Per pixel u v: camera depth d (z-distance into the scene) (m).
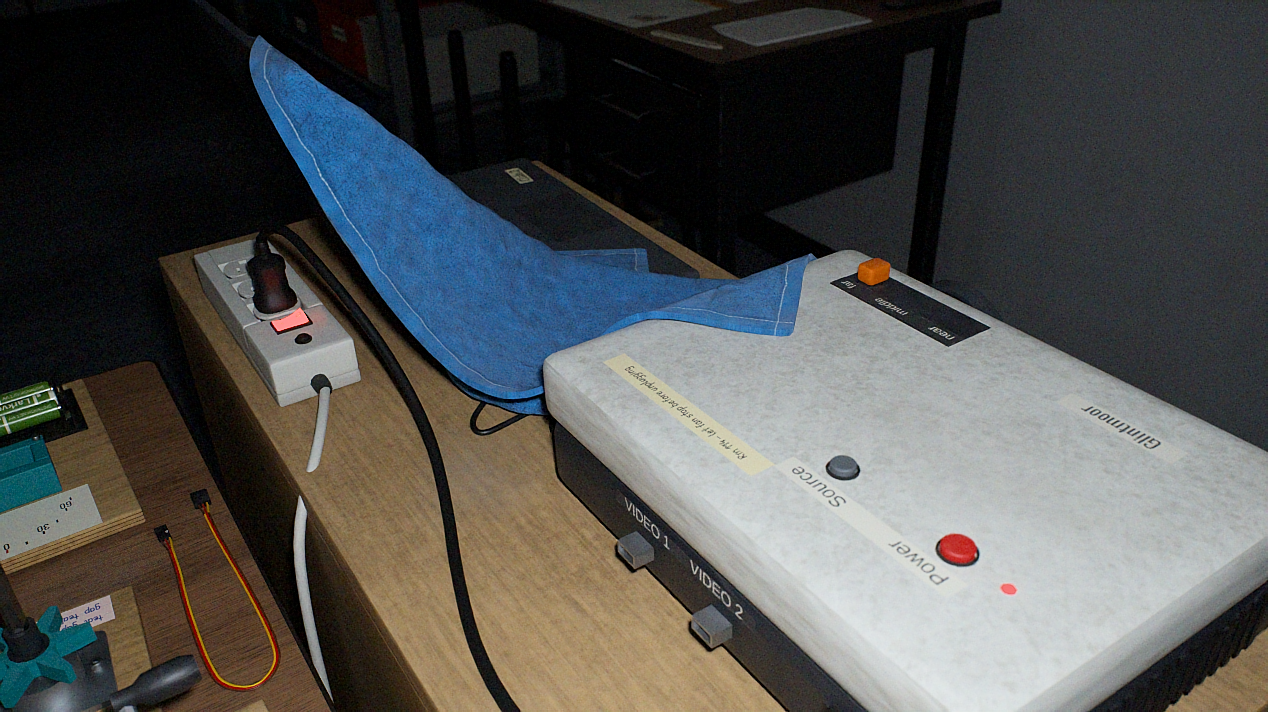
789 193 1.881
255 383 0.721
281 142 0.822
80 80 4.280
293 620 0.890
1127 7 1.662
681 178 1.793
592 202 0.930
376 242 0.609
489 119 3.236
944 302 0.584
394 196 0.623
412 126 2.965
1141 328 1.824
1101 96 1.749
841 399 0.505
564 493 0.605
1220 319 1.695
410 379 0.718
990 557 0.407
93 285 2.654
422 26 3.280
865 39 1.698
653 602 0.528
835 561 0.409
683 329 0.568
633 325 0.578
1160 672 0.417
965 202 2.071
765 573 0.419
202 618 0.613
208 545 0.668
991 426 0.481
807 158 1.868
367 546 0.572
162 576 0.645
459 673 0.493
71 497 0.690
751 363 0.536
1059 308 1.958
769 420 0.492
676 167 1.795
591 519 0.585
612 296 0.740
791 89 1.777
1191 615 0.399
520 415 0.667
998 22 1.875
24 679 0.521
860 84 1.863
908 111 2.123
